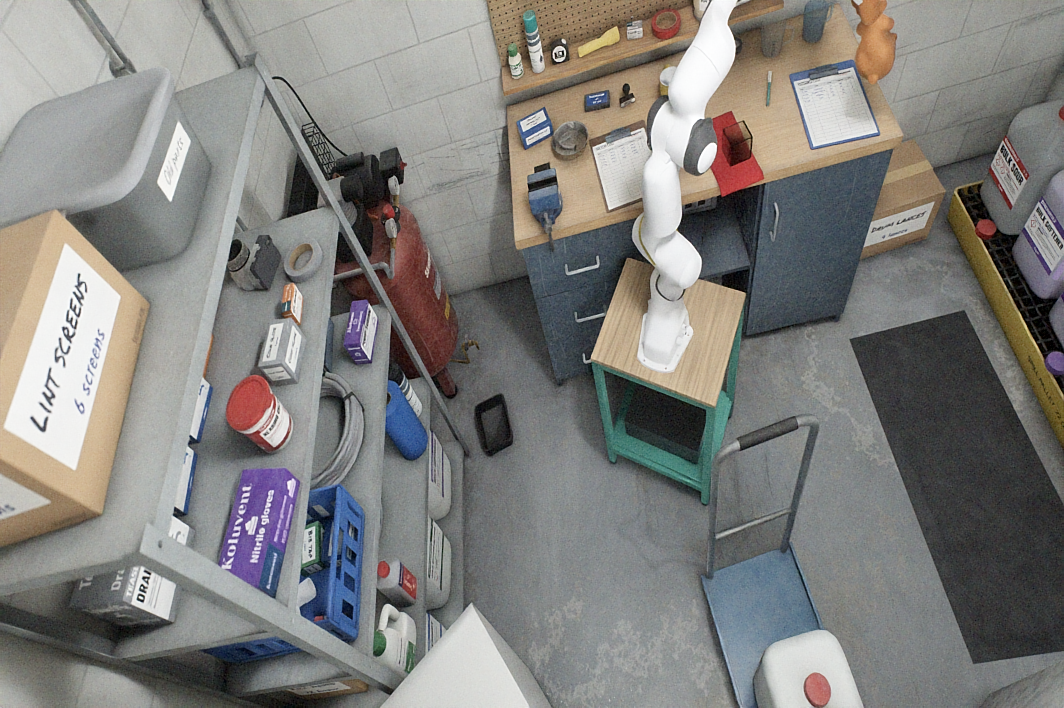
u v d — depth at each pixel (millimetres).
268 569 1286
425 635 2052
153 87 1194
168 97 1185
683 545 2501
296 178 2223
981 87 2655
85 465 981
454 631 1692
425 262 2576
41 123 1249
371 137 2625
